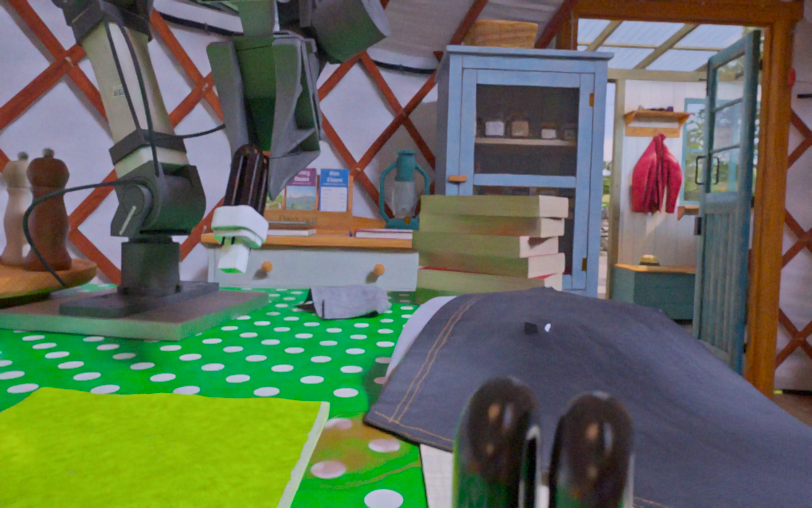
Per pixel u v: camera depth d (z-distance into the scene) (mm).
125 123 589
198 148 1911
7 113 1481
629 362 343
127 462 249
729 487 247
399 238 1528
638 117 4770
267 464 257
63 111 1628
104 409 312
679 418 308
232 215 379
